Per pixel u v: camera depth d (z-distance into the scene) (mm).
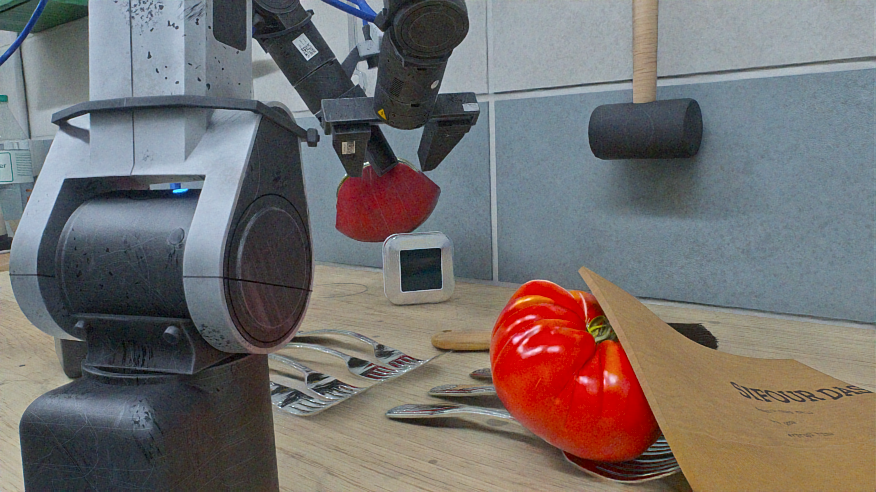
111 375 232
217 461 239
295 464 360
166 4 235
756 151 622
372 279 884
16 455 383
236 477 247
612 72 698
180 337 224
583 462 343
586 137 725
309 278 268
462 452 368
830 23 573
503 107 785
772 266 625
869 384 449
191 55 234
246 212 228
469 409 390
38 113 1572
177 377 232
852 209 580
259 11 689
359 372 496
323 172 990
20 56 1584
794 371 448
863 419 380
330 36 946
